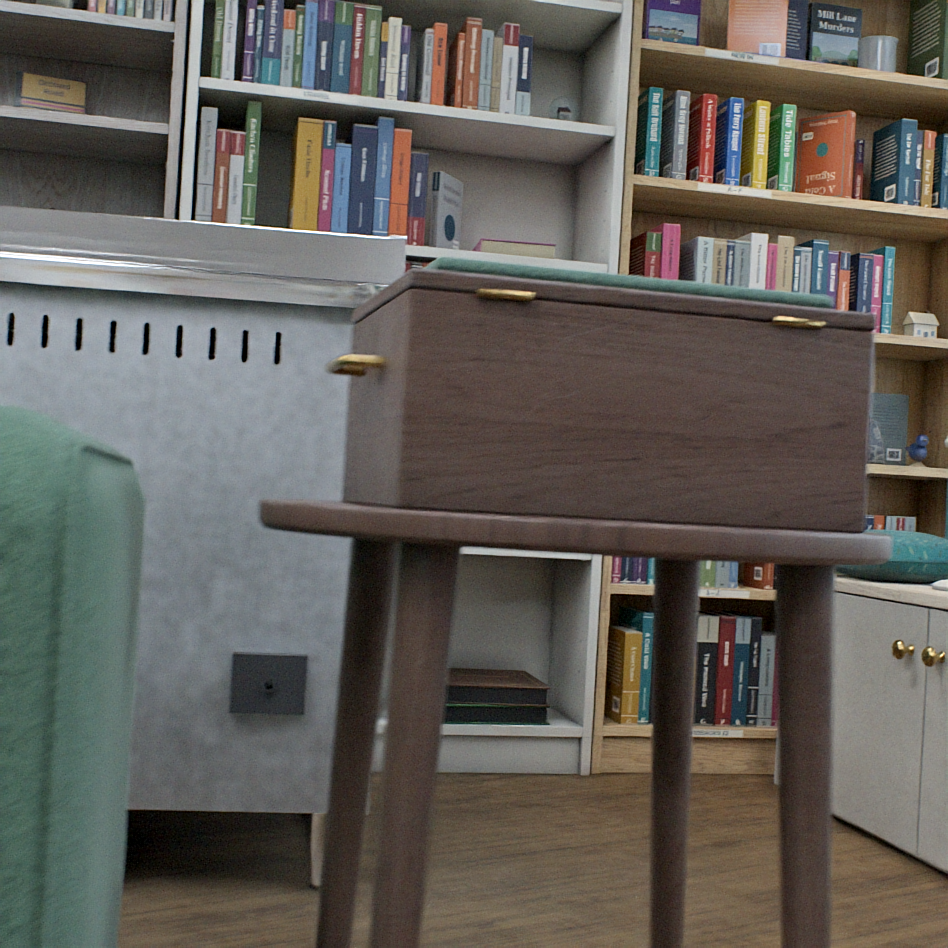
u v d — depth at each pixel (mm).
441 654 833
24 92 2754
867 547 872
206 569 1825
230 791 1829
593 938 1760
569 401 845
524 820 2383
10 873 532
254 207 2682
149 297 1815
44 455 549
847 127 2976
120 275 1770
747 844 2302
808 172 3038
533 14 2860
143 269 1775
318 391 1848
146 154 2795
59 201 2845
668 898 1131
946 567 2514
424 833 829
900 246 3270
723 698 2916
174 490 1819
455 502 826
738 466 874
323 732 1848
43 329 2127
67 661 551
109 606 597
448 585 835
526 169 3066
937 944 1817
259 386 1836
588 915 1857
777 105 3199
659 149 2887
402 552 841
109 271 1768
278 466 1840
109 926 779
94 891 619
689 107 2991
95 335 1804
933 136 3024
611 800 2583
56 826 550
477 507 830
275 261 1800
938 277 3246
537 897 1927
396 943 821
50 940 550
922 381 3283
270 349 1839
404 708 828
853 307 2998
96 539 567
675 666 1121
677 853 1130
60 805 552
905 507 3273
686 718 1126
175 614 1819
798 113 3211
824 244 2970
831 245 3230
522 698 2792
